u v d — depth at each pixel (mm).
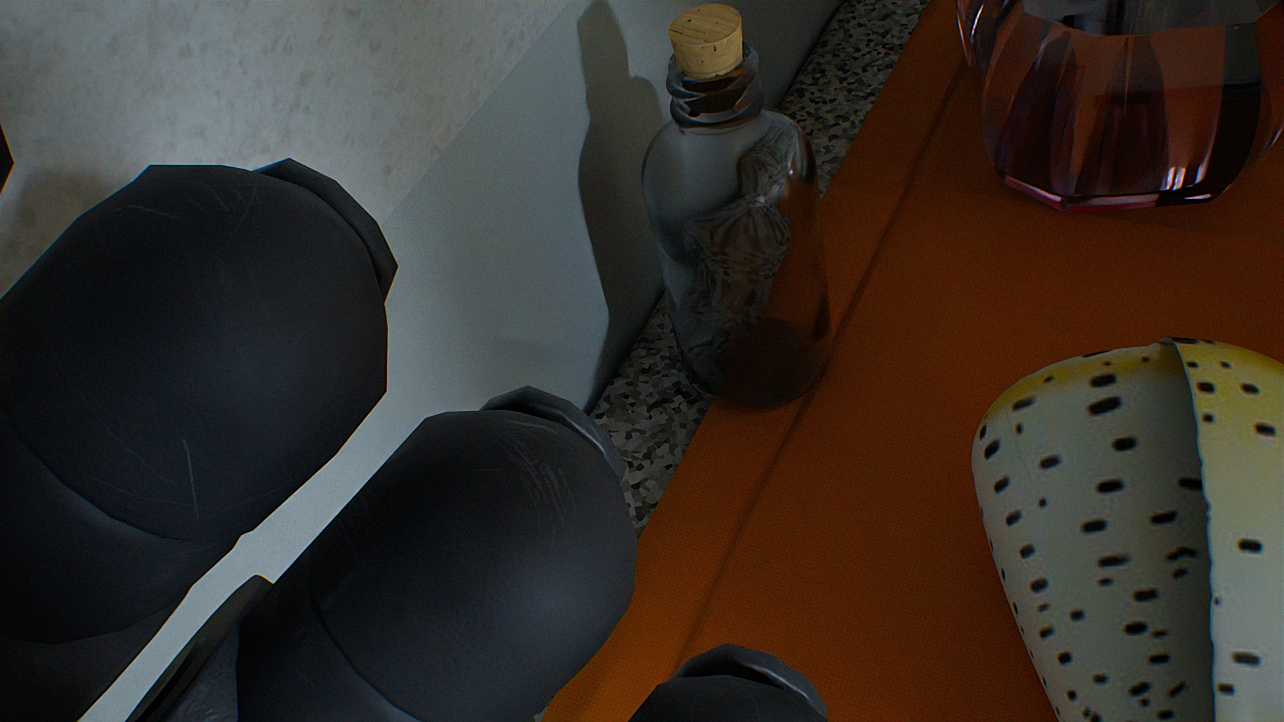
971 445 300
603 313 329
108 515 67
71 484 65
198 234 64
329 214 70
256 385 64
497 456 79
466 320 267
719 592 283
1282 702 204
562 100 283
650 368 336
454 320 263
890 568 280
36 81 159
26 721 70
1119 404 227
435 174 244
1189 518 220
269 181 69
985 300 331
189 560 71
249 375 64
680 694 85
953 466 297
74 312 63
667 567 290
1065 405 231
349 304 68
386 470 82
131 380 63
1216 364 217
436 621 77
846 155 380
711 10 258
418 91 233
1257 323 313
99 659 72
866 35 424
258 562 222
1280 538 207
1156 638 217
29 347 64
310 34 203
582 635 81
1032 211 351
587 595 80
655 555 292
